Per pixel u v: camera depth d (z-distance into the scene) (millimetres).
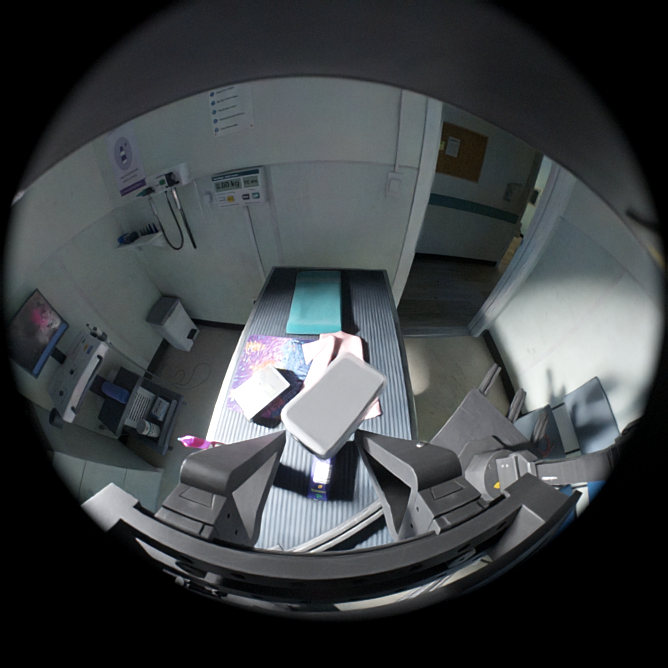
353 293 793
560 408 514
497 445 285
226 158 651
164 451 642
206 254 1027
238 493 50
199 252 1016
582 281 517
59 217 314
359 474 321
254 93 463
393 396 476
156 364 1205
